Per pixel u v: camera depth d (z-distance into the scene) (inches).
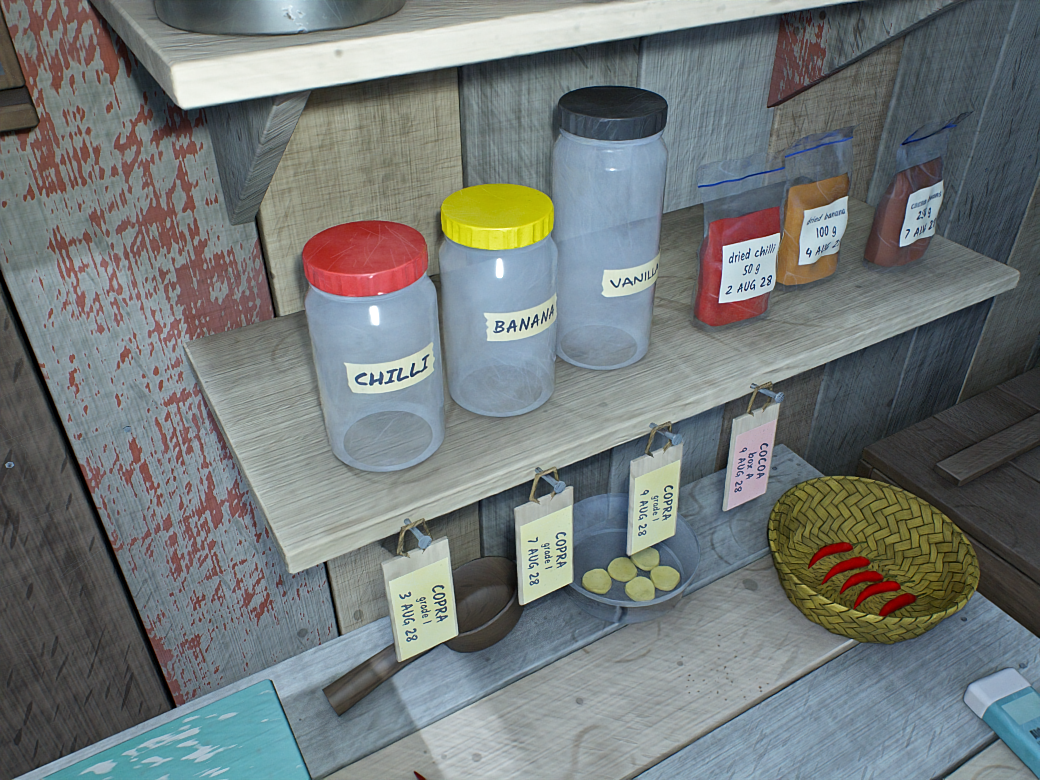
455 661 37.22
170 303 29.05
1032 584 40.65
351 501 23.23
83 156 25.41
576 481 45.20
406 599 23.94
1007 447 46.43
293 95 18.71
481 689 36.07
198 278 29.10
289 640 40.27
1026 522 42.60
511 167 33.23
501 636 36.73
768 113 38.74
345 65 16.14
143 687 37.15
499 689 36.20
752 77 37.16
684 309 31.44
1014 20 44.29
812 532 42.80
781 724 34.65
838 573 40.70
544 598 40.03
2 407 27.95
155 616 35.51
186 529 34.09
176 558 34.56
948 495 44.22
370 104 29.08
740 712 35.54
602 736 34.27
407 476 24.04
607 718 34.92
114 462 31.00
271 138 21.08
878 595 39.81
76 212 26.10
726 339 29.75
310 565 22.22
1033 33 45.64
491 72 30.76
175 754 22.15
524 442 25.23
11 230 25.44
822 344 29.45
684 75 35.23
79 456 30.20
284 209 29.41
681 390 27.31
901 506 41.66
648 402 26.80
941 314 32.16
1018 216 54.41
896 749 33.73
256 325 30.72
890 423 59.79
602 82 33.37
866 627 36.34
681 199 38.70
